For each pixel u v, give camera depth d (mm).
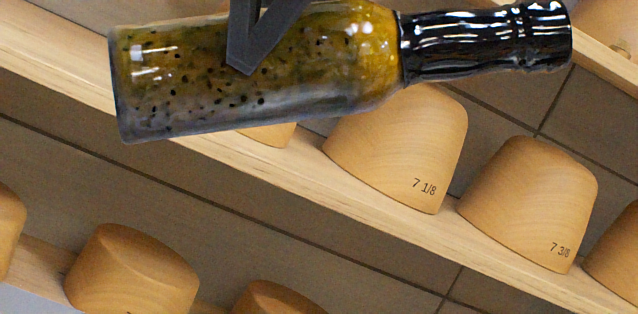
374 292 1757
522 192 1539
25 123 1494
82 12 1473
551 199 1526
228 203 1628
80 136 1523
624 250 1659
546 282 1433
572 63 1750
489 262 1393
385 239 1734
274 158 1282
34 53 1149
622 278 1643
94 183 1551
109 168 1552
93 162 1542
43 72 1137
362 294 1751
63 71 1144
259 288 1547
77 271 1405
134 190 1574
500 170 1576
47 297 1369
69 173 1535
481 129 1732
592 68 1584
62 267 1492
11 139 1493
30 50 1153
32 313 967
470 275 1808
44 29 1314
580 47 1341
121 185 1565
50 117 1501
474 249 1386
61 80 1146
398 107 1444
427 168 1435
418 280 1777
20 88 1475
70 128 1515
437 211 1487
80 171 1539
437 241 1358
